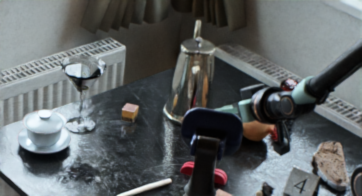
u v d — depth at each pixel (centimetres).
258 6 232.1
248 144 189.1
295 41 225.3
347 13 203.2
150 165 181.3
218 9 233.0
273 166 182.1
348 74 124.5
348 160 184.8
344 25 209.9
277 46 231.4
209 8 236.7
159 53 262.9
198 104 191.4
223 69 218.6
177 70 190.3
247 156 185.1
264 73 225.7
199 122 85.8
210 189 85.8
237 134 84.9
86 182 175.5
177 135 191.5
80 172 178.5
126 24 234.0
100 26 231.2
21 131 188.1
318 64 221.4
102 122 195.3
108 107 201.1
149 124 195.1
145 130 192.9
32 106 227.8
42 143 182.1
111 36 245.9
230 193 173.5
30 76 221.2
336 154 184.4
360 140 191.7
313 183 170.4
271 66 230.2
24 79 220.4
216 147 82.7
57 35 232.8
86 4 233.2
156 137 190.6
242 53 235.2
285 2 223.4
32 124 181.1
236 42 244.3
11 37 223.2
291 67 229.8
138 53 257.0
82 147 186.4
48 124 180.7
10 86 218.2
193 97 185.6
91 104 202.0
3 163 180.6
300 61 226.3
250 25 237.2
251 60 231.9
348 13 202.9
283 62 231.6
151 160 182.8
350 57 122.2
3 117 223.5
